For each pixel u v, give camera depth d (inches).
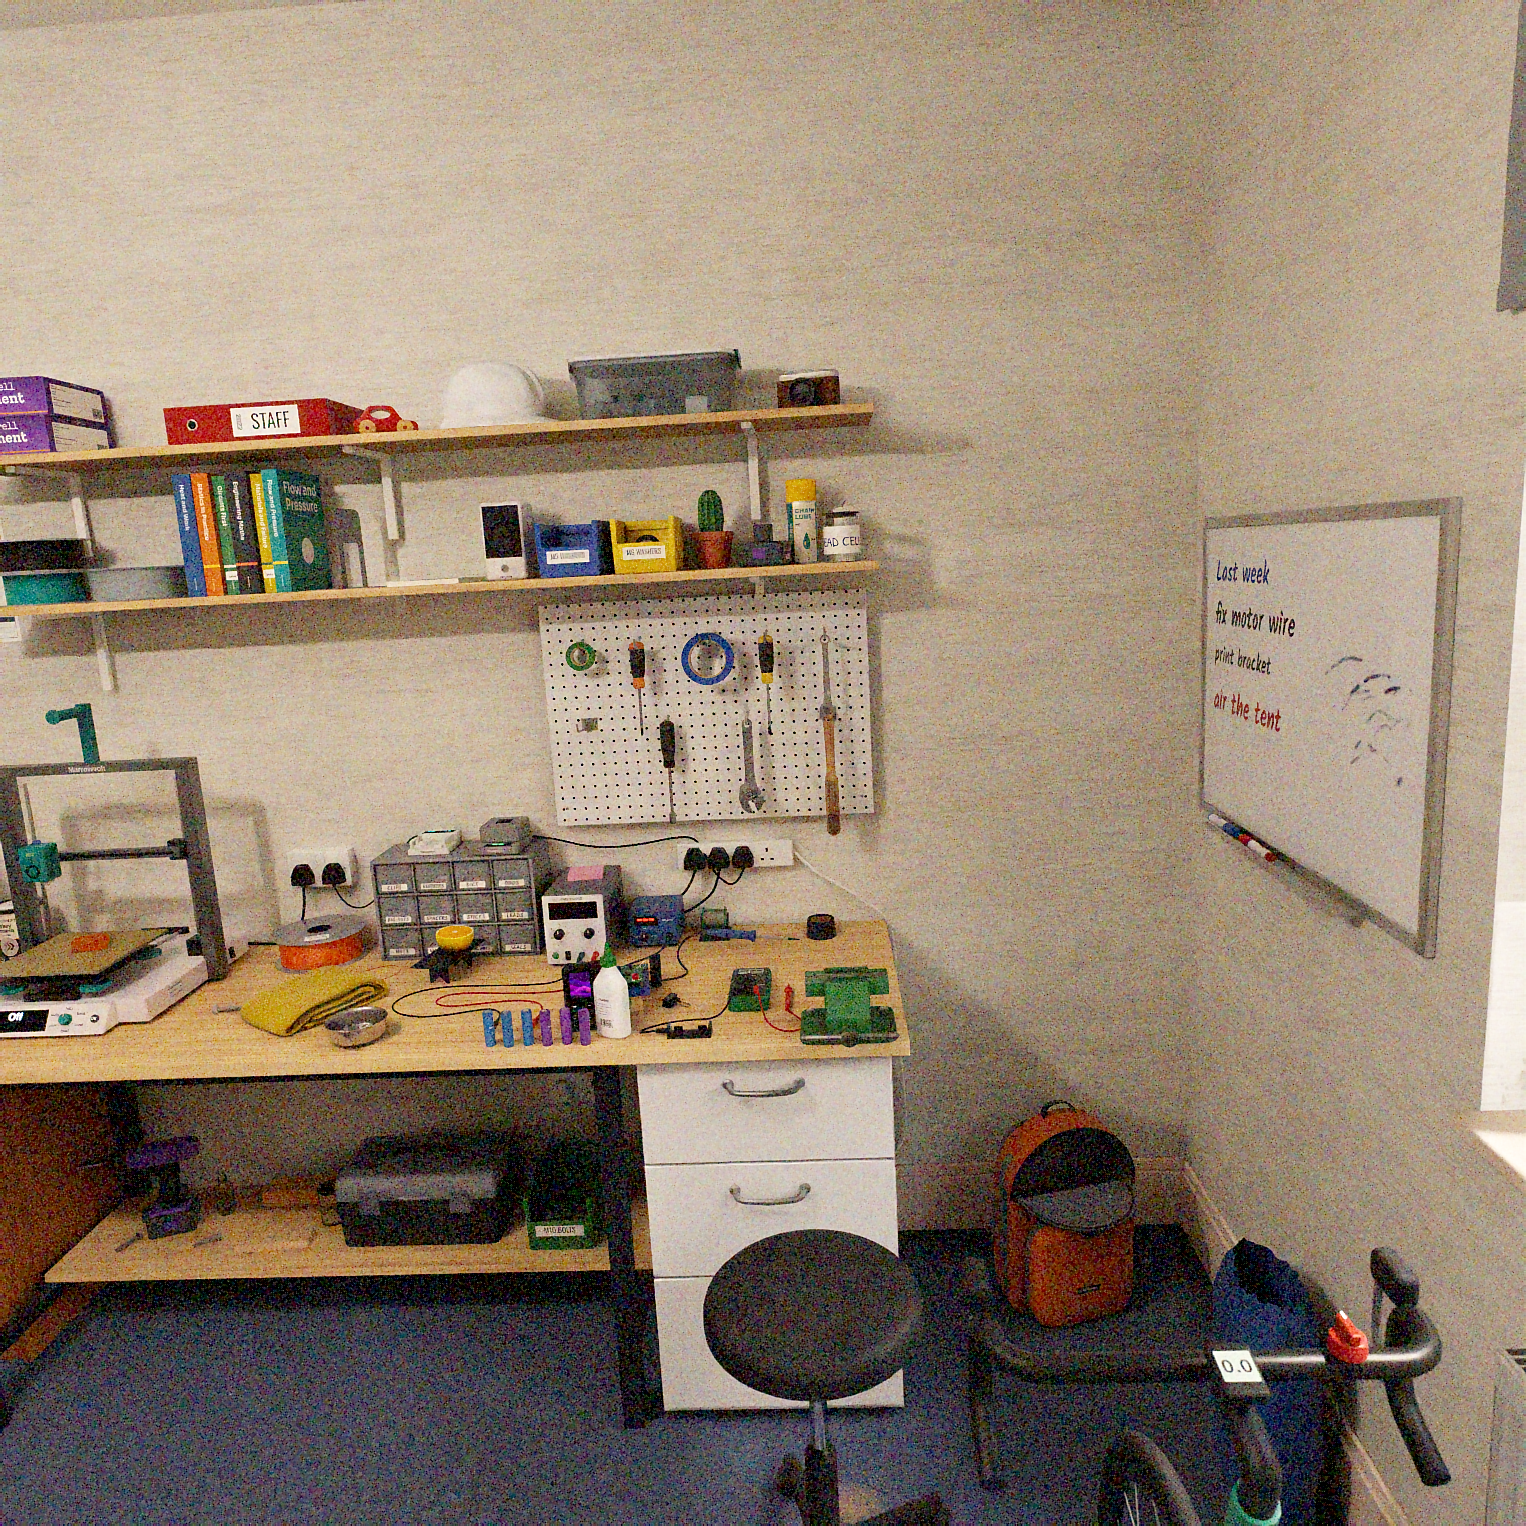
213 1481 79.93
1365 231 62.76
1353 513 64.36
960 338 90.52
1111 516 92.64
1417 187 57.29
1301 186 70.49
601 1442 81.57
